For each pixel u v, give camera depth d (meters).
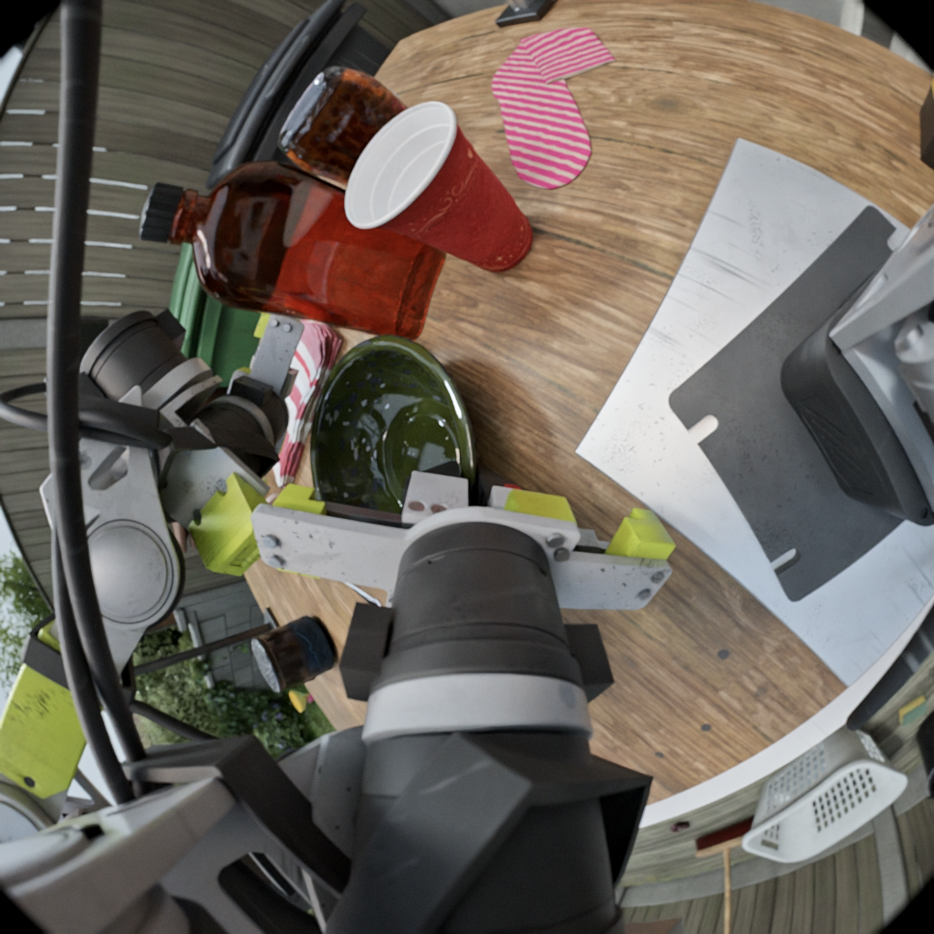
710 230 0.116
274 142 0.383
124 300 0.663
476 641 0.064
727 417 0.124
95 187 0.355
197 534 0.134
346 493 0.288
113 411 0.087
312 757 0.065
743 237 0.106
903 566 0.068
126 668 0.101
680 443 0.146
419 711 0.053
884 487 0.053
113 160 0.342
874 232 0.052
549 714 0.052
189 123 0.433
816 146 0.061
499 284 0.211
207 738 0.085
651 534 0.118
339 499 0.282
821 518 0.097
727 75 0.073
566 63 0.134
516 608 0.074
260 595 0.606
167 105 0.336
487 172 0.130
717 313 0.125
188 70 0.286
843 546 0.089
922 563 0.059
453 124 0.094
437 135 0.125
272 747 2.813
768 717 0.119
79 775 0.055
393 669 0.064
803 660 0.110
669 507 0.153
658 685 0.168
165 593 0.098
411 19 0.495
